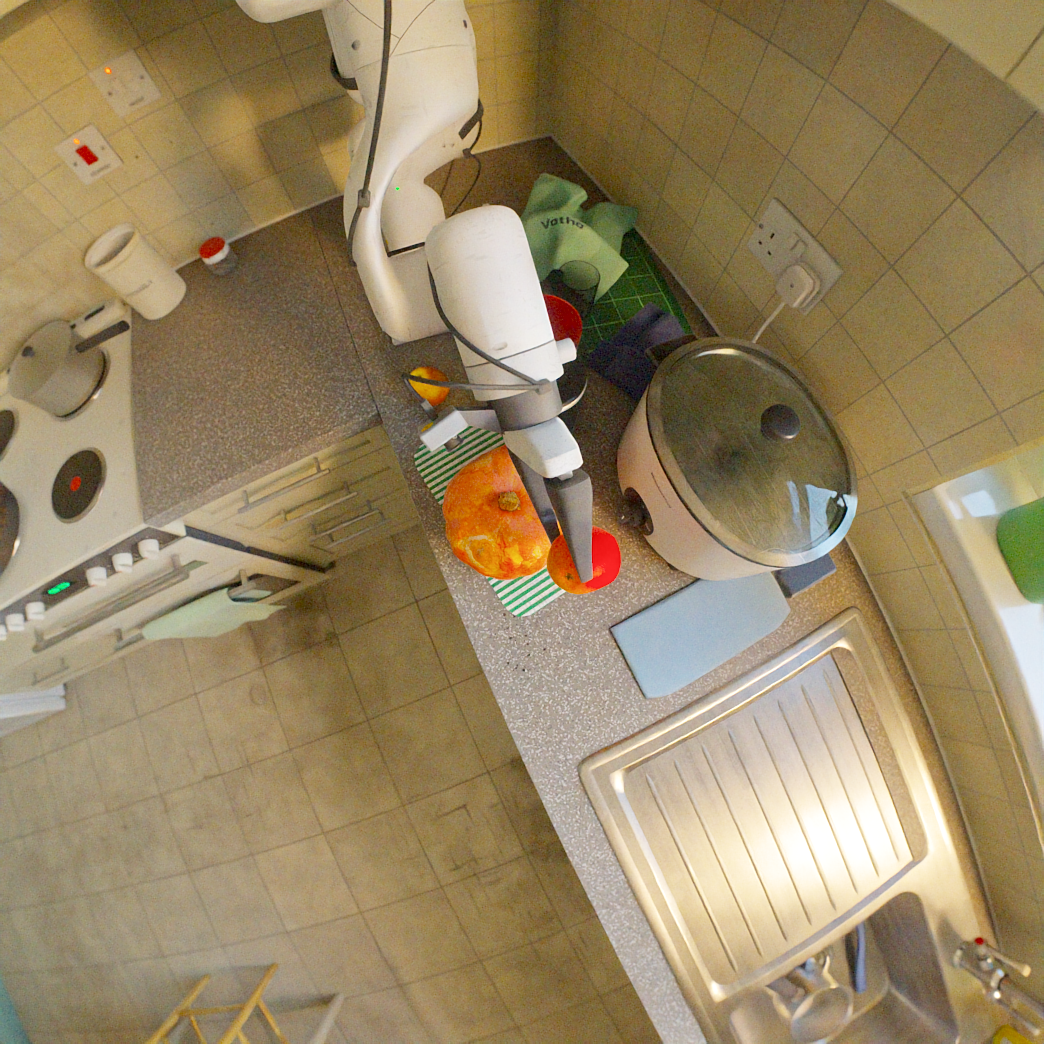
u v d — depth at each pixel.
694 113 0.474
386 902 1.192
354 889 1.202
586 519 0.320
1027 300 0.243
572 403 0.483
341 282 0.710
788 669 0.533
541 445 0.301
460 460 0.614
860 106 0.287
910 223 0.310
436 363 0.660
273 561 1.023
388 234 0.517
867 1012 0.497
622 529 0.588
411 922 1.174
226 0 0.377
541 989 1.106
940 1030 0.384
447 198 0.767
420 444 0.623
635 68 0.511
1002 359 0.285
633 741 0.513
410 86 0.201
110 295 0.707
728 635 0.546
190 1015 0.881
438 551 0.582
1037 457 0.395
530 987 1.108
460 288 0.261
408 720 1.357
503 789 1.298
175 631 0.937
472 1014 1.079
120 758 1.295
